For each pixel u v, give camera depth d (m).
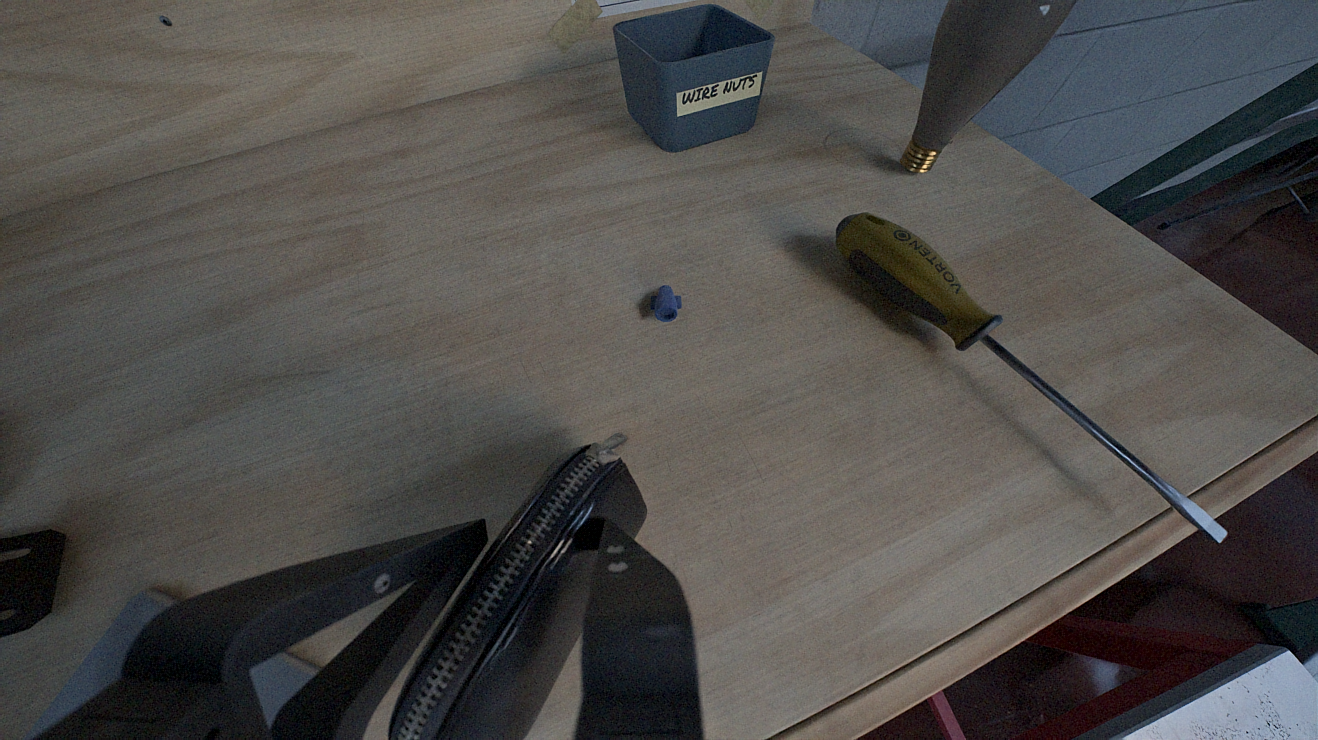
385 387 0.199
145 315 0.237
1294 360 0.184
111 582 0.153
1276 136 0.571
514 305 0.224
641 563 0.086
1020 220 0.246
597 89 0.364
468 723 0.098
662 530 0.158
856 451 0.171
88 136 0.296
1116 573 0.140
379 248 0.257
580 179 0.286
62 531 0.165
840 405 0.183
